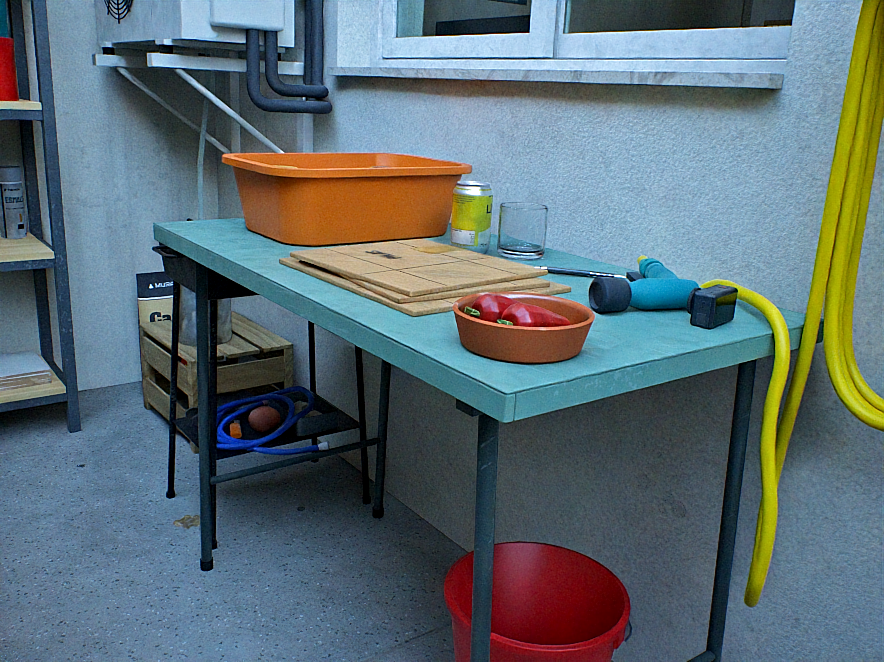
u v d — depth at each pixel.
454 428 1.795
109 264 2.579
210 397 1.704
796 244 1.097
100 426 2.366
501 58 1.685
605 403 1.418
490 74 1.505
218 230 1.459
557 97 1.417
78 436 2.294
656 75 1.208
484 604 0.878
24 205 2.394
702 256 1.219
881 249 1.008
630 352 0.872
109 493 1.991
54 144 2.101
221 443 1.818
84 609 1.556
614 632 1.150
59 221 2.154
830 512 1.107
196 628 1.518
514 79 1.455
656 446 1.338
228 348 2.257
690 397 1.270
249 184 1.402
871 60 0.911
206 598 1.607
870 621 1.081
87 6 2.360
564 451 1.518
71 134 2.420
